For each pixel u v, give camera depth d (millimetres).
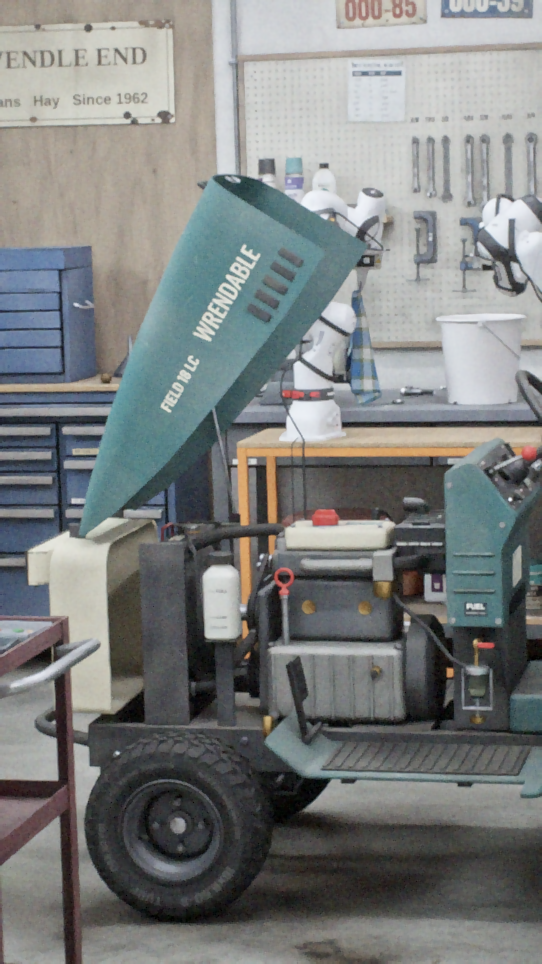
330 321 6718
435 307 7728
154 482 5662
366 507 7891
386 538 5252
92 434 7513
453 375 7184
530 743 5123
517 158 7607
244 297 5072
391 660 5211
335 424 6773
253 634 5353
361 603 5275
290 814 5829
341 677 5246
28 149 7984
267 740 4952
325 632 5303
